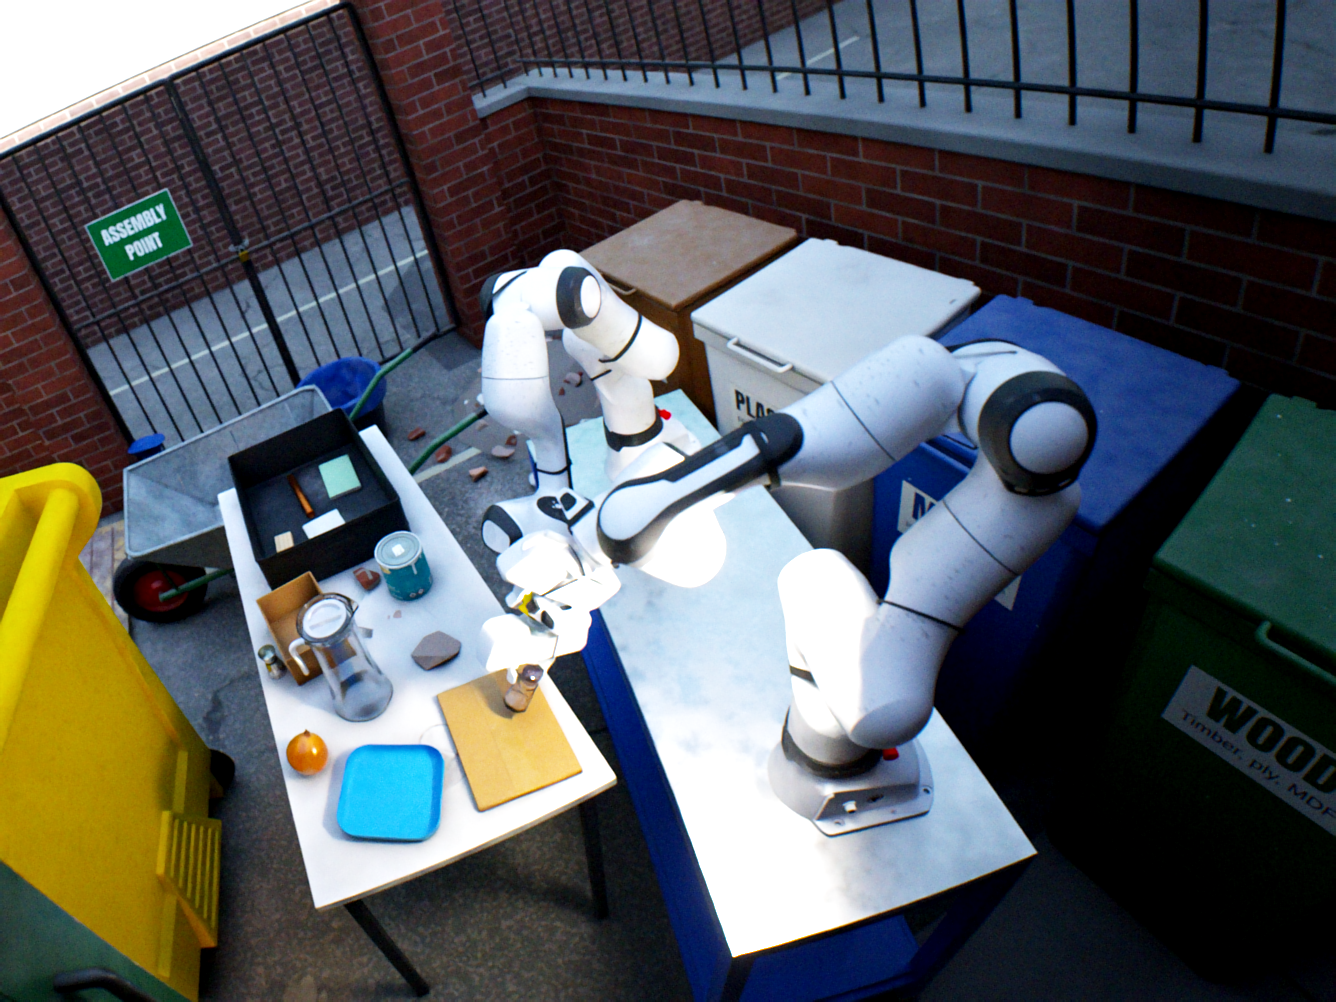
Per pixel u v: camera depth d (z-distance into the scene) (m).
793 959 0.719
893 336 1.087
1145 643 0.517
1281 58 0.507
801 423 0.569
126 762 1.334
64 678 1.262
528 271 1.101
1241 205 0.590
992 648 0.811
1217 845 0.383
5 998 0.387
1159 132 0.757
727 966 0.554
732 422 1.495
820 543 1.279
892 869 0.509
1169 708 0.477
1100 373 0.734
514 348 1.014
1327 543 0.337
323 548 1.479
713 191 2.099
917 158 1.271
